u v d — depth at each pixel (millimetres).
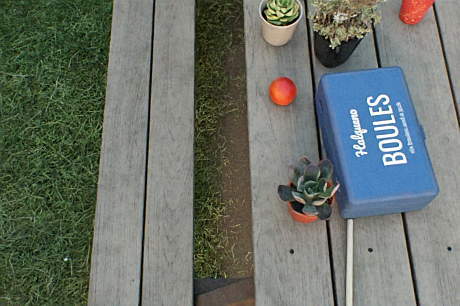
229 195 1805
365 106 997
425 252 976
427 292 946
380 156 954
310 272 961
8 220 1754
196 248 1731
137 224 1309
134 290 1243
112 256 1276
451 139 1071
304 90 1119
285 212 1008
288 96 1069
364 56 1153
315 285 952
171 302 1231
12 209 1779
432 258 971
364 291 947
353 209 943
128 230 1302
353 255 974
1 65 2001
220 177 1832
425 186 931
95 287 1245
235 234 1748
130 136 1408
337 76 1024
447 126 1083
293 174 935
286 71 1138
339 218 1003
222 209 1784
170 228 1304
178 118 1430
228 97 1963
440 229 994
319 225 998
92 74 2006
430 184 932
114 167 1371
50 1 2137
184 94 1461
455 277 957
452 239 986
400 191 927
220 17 2116
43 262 1710
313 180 934
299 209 930
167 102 1451
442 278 956
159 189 1346
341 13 1024
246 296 1061
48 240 1735
